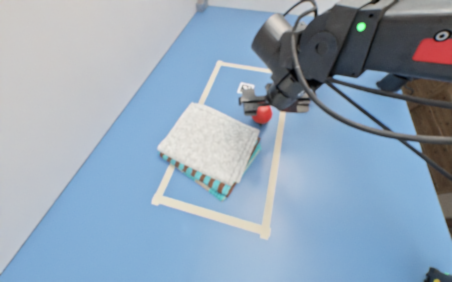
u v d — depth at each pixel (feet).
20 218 1.113
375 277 1.034
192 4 2.606
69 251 1.132
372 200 1.258
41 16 1.000
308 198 1.273
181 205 1.264
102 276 1.062
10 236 1.083
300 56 0.638
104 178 1.381
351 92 1.809
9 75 0.928
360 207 1.235
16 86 0.963
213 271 1.064
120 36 1.532
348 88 1.840
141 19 1.720
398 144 1.487
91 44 1.306
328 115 1.661
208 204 1.265
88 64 1.316
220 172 1.249
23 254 1.128
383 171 1.367
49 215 1.247
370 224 1.179
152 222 1.211
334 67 0.589
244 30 2.464
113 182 1.363
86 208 1.267
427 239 1.128
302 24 0.727
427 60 0.422
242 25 2.534
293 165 1.407
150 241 1.152
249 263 1.081
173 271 1.068
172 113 1.710
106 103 1.542
